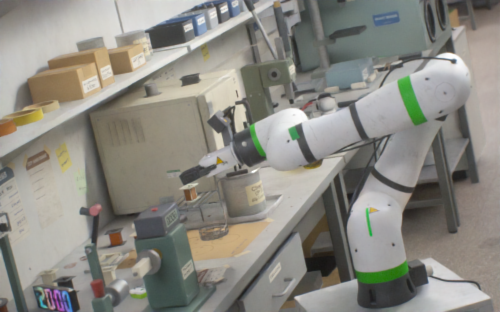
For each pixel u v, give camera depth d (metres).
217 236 3.565
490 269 5.477
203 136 3.862
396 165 3.273
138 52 3.974
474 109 7.207
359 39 6.084
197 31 4.483
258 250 3.342
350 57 6.122
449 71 3.022
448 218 6.080
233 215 3.709
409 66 5.636
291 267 3.616
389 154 3.289
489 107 8.680
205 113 3.842
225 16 4.771
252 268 3.228
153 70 3.964
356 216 3.144
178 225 3.003
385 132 3.089
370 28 6.053
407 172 3.275
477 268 5.527
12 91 3.575
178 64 4.766
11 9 3.326
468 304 3.054
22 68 3.647
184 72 4.811
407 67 5.622
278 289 3.483
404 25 5.999
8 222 3.077
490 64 10.263
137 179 3.971
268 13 5.367
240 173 3.541
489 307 3.066
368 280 3.164
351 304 3.236
